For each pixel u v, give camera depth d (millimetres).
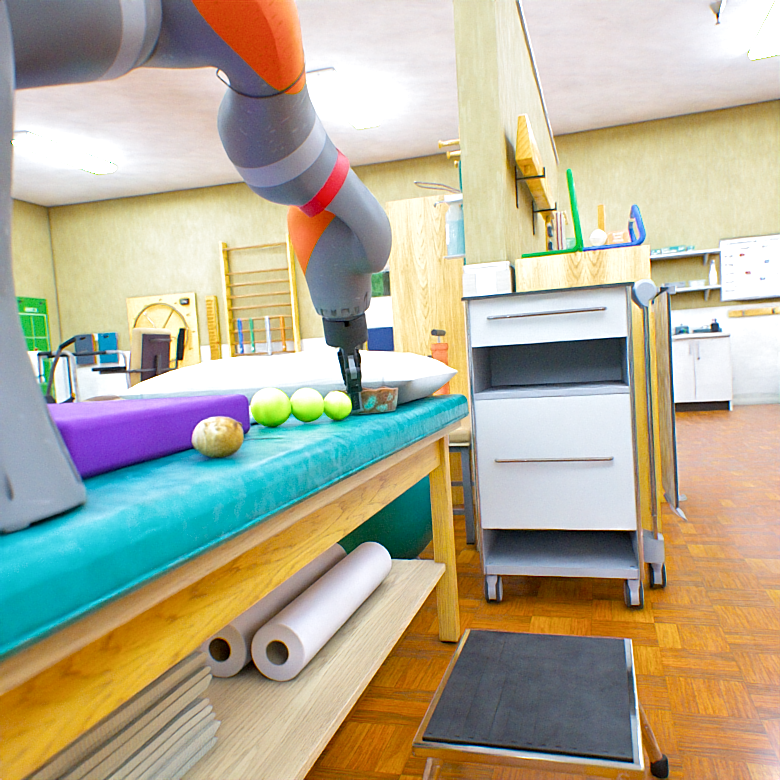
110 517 516
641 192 7655
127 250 9477
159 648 649
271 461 757
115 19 651
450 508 1777
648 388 2017
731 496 3252
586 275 2464
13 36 613
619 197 7719
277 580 876
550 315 1927
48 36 624
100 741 806
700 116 7450
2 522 464
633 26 5345
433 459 1686
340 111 6472
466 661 1141
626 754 865
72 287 9756
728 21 5402
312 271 1139
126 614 540
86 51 648
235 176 8688
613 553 2072
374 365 1425
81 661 556
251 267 8998
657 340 2147
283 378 1450
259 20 802
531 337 1944
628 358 1880
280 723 1048
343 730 1408
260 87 866
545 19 5125
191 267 9234
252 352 8943
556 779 1212
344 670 1206
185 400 920
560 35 5399
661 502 3206
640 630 1805
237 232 9016
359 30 5097
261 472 721
